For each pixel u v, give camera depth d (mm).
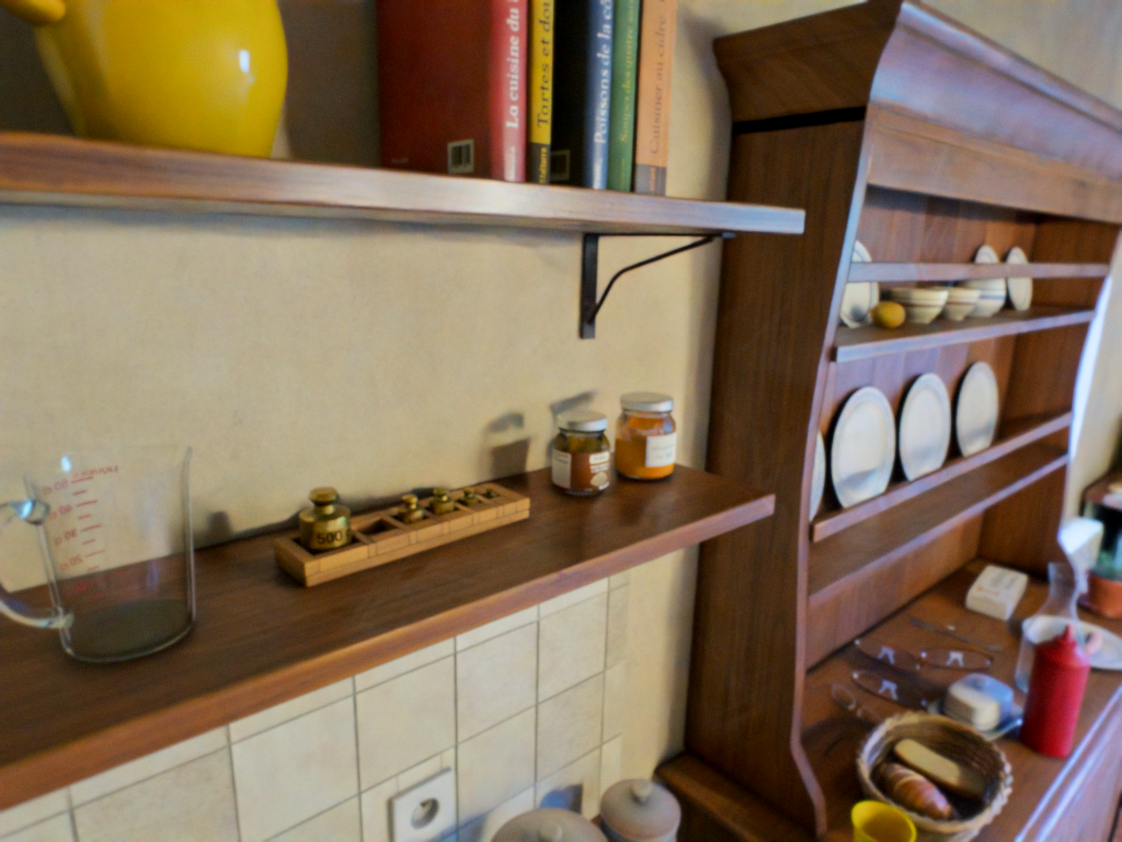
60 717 414
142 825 655
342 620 527
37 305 535
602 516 744
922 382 1544
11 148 324
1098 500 2732
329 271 675
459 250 763
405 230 717
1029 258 1861
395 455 762
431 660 837
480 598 566
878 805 1011
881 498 1147
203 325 613
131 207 496
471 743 907
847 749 1255
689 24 917
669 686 1195
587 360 919
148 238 573
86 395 567
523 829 853
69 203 456
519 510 723
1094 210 1531
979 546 2061
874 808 1013
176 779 667
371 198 439
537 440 890
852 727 1313
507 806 976
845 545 1234
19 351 534
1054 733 1237
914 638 1623
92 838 628
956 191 1066
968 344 1706
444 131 576
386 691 804
